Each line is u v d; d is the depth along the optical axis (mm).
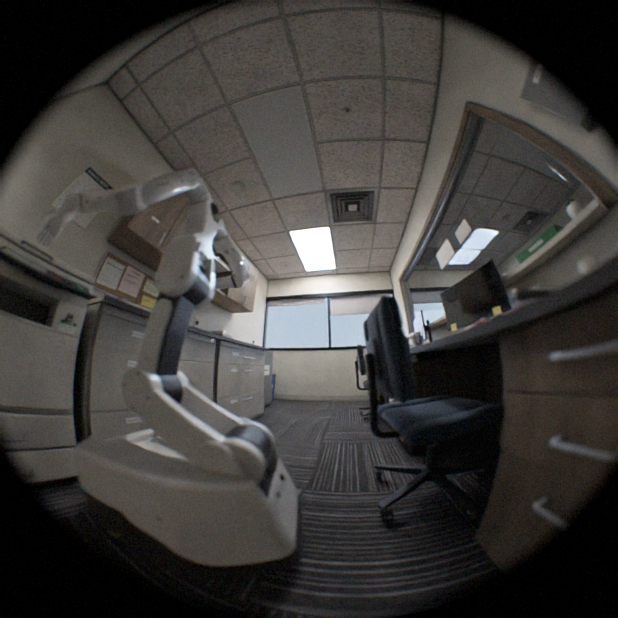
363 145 1152
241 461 305
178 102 529
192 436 315
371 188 1652
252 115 838
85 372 353
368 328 764
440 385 914
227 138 1011
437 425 385
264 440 415
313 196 1799
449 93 416
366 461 798
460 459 572
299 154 1276
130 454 208
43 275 169
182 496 168
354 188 1677
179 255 501
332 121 937
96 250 662
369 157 1274
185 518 134
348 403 2556
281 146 1178
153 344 422
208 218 647
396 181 1513
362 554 160
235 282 1010
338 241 2613
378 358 611
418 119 792
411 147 1087
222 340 1363
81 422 276
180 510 143
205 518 153
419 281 3259
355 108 800
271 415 1867
